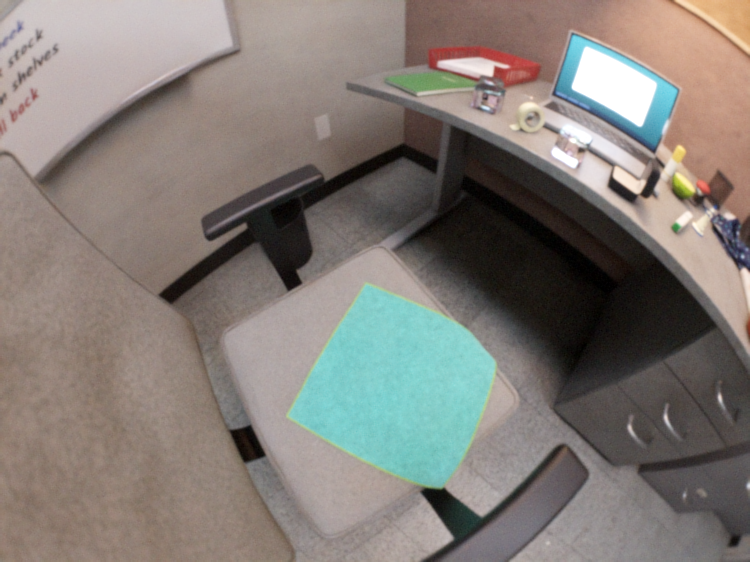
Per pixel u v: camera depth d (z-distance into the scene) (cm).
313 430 39.7
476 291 106.9
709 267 23.3
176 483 15.3
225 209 39.8
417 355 46.3
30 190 9.9
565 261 114.2
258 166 102.0
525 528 15.5
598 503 54.2
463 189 142.4
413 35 96.0
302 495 33.6
